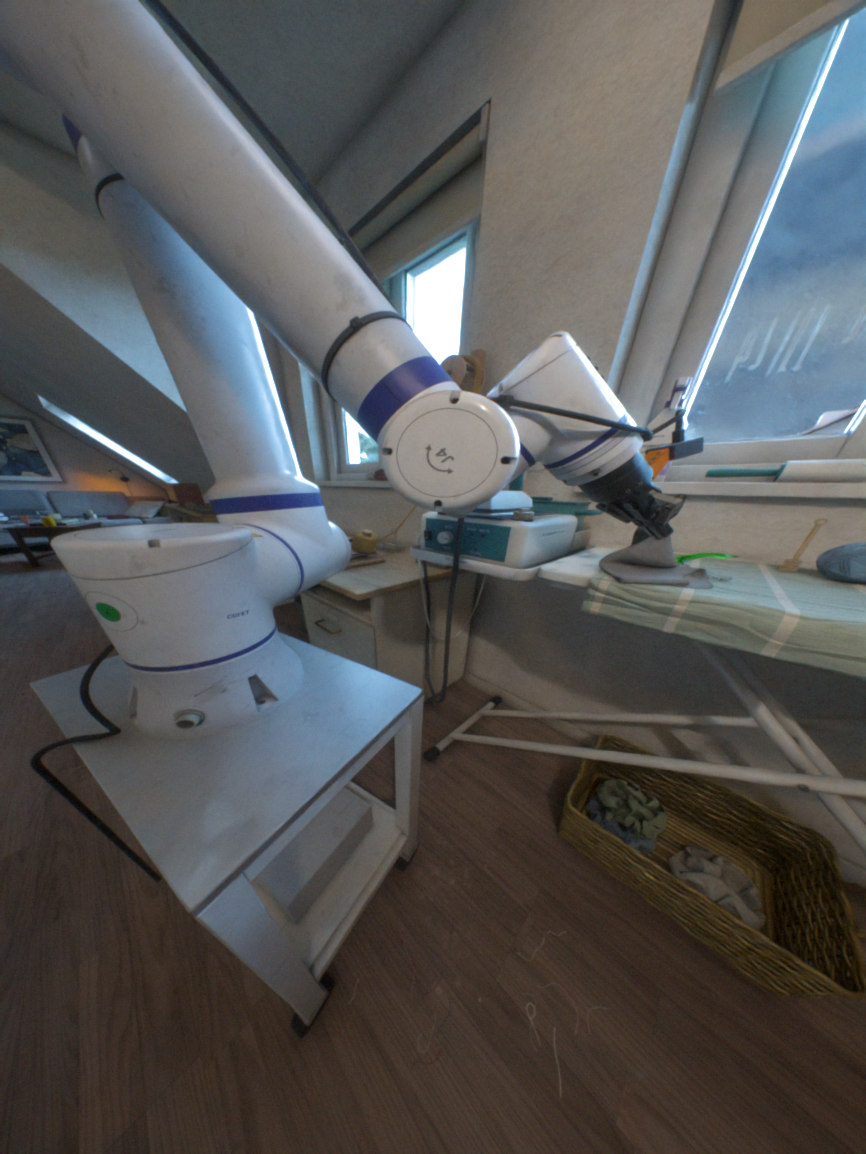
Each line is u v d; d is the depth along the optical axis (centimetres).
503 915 62.3
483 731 109.5
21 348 160.6
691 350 65.1
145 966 54.6
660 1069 46.0
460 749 101.7
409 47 68.7
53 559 330.4
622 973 55.1
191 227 20.2
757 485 56.0
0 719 109.7
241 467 39.9
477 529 55.8
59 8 16.2
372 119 81.8
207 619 30.4
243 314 35.6
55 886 65.1
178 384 36.6
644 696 86.2
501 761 97.6
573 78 55.8
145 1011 50.0
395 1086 44.2
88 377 152.8
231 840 24.3
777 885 66.4
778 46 43.8
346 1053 46.7
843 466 50.8
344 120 82.8
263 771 30.2
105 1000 50.9
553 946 58.2
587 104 55.7
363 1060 46.2
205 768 30.4
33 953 55.8
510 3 57.8
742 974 55.3
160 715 32.6
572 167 59.8
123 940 57.6
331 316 20.4
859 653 29.0
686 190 56.6
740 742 74.4
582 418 29.1
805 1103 43.7
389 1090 43.9
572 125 57.9
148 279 31.4
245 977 53.7
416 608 91.9
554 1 54.2
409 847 63.9
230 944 24.7
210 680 33.1
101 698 39.8
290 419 161.9
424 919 61.4
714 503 62.8
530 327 73.9
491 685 126.4
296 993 38.7
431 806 83.3
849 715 60.2
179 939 57.9
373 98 77.9
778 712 52.3
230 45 69.1
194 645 30.7
